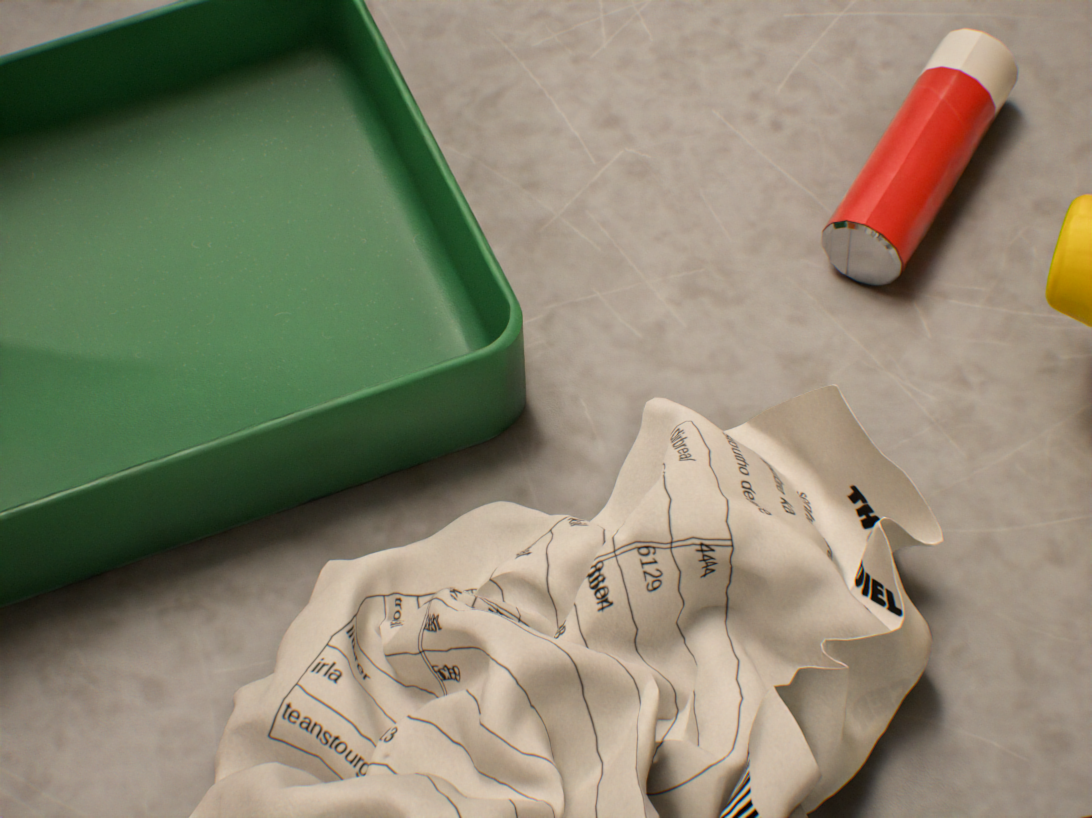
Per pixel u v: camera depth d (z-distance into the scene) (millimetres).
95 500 447
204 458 449
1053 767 441
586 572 447
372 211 501
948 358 486
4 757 446
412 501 472
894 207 486
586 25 531
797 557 440
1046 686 449
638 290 495
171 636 458
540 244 502
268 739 439
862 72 523
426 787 404
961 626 456
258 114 515
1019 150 511
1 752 447
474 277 480
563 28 530
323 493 468
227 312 490
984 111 502
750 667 442
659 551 440
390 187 504
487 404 467
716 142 514
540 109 519
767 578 441
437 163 480
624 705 425
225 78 517
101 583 464
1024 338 488
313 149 510
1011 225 502
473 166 512
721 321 491
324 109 515
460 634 425
